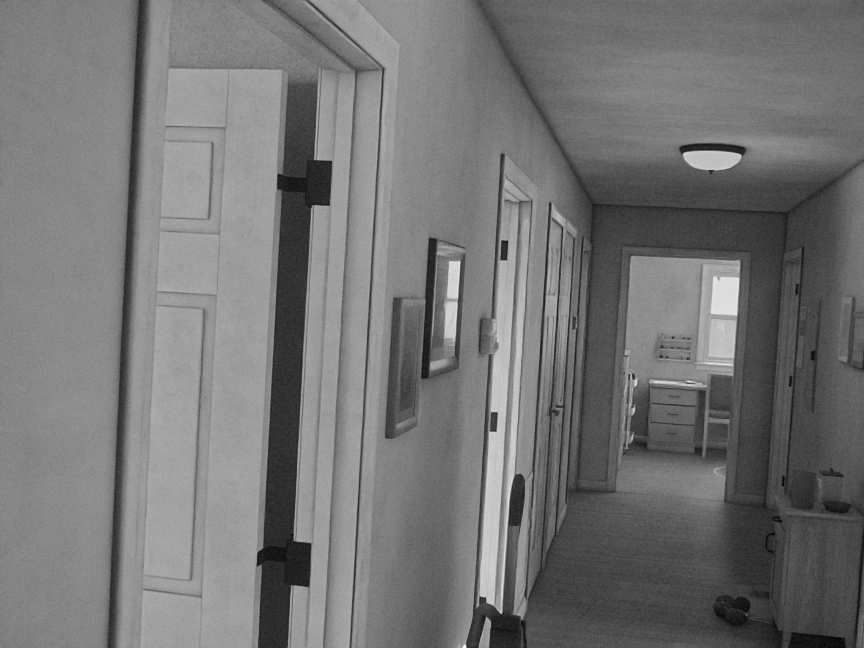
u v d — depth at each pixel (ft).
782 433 28.674
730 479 29.345
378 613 7.643
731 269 40.358
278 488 7.588
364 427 6.863
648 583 20.384
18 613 3.128
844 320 19.240
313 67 7.466
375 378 6.949
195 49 7.635
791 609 16.645
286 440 7.568
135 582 3.791
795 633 17.682
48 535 3.265
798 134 16.235
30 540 3.168
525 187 14.243
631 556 22.490
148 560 7.155
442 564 10.083
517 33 11.077
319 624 6.905
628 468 34.528
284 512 7.584
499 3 9.976
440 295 8.927
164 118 3.781
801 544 16.593
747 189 24.038
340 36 5.904
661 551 23.104
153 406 7.122
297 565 6.947
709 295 40.933
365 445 6.872
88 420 3.461
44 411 3.201
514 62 12.463
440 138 8.705
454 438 10.279
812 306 23.267
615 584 20.176
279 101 6.876
